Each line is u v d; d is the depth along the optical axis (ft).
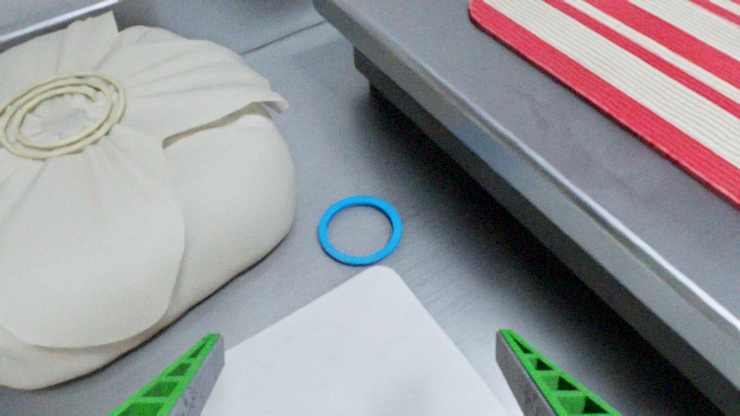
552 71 0.914
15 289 0.702
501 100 0.887
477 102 0.886
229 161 0.874
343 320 0.898
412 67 0.973
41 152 0.835
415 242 1.071
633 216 0.727
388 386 0.825
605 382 0.879
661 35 0.968
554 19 1.012
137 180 0.803
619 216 0.728
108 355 0.871
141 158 0.846
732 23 0.983
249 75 0.984
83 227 0.764
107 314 0.766
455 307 0.977
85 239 0.752
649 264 0.689
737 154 0.778
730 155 0.777
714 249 0.689
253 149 0.900
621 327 0.939
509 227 1.085
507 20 1.016
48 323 0.714
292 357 0.861
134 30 1.128
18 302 0.699
